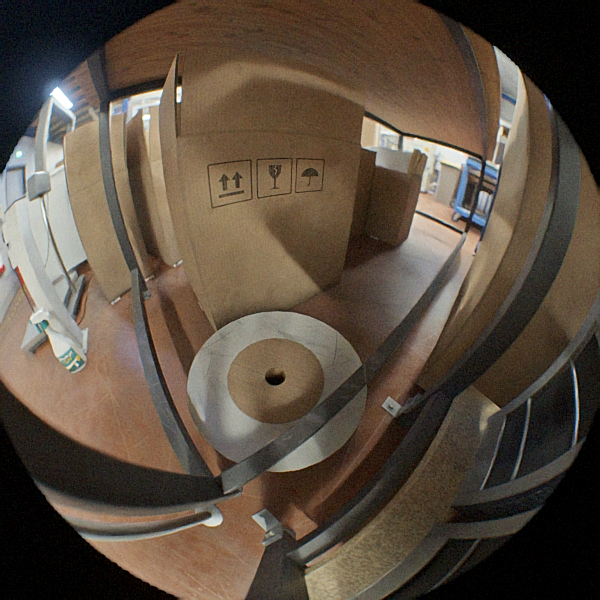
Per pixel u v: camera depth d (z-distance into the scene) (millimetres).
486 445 143
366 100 629
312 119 330
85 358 405
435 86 257
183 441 224
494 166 1242
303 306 686
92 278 785
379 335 597
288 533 178
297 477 299
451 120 479
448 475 142
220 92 195
